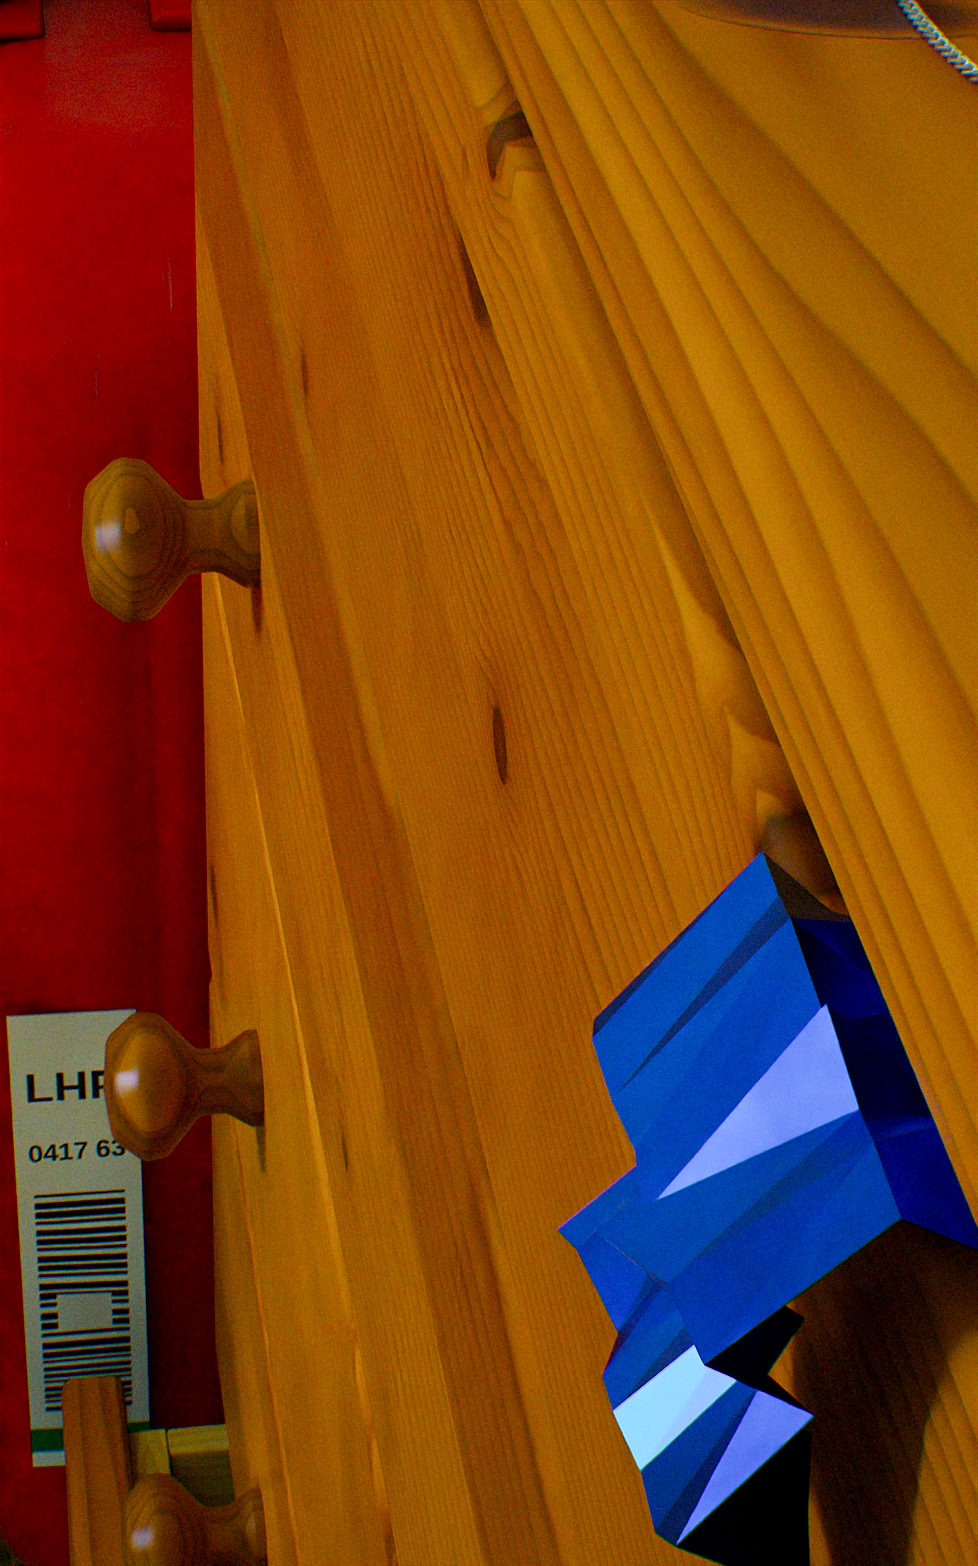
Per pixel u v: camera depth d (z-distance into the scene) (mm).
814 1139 262
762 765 321
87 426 1023
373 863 618
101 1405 1161
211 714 1000
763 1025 274
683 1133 273
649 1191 273
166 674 1074
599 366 386
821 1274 254
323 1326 772
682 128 326
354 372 600
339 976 689
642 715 364
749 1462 270
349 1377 720
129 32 1088
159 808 1103
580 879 408
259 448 792
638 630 364
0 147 1033
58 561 1048
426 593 526
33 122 1038
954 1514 263
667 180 319
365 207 570
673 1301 288
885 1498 284
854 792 249
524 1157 464
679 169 320
